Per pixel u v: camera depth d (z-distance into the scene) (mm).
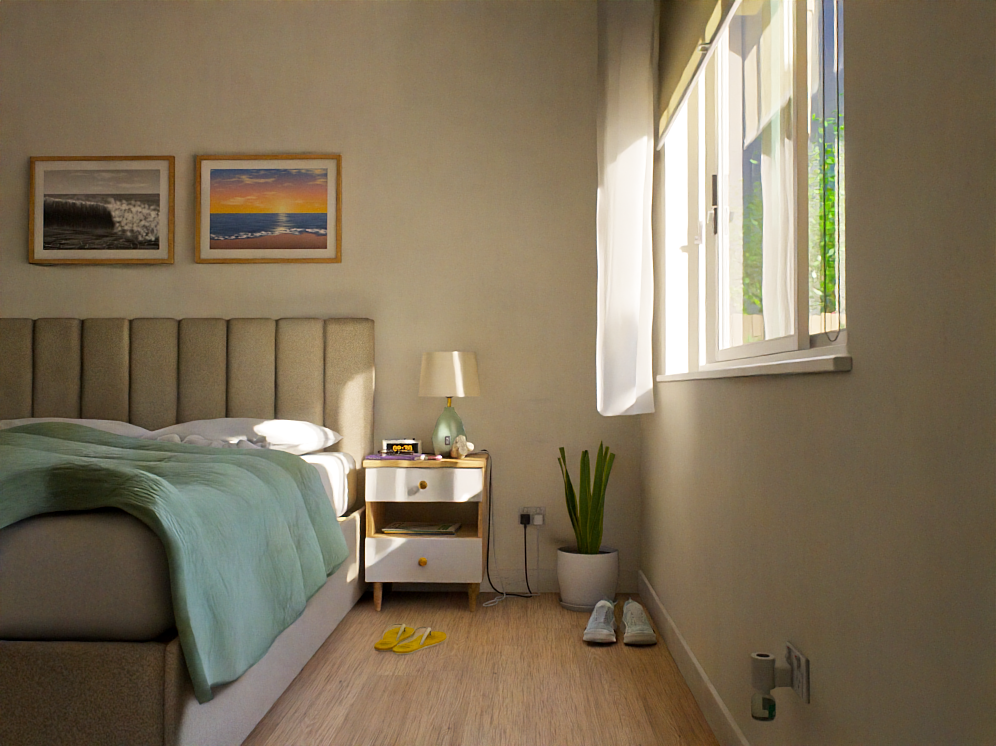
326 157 3869
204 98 3924
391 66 3904
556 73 3883
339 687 2601
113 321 3813
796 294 2017
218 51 3927
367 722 2328
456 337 3873
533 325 3864
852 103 1330
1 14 3957
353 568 3379
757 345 2363
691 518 2645
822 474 1465
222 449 2711
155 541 1753
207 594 1805
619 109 2986
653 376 3454
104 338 3806
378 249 3890
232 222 3883
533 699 2503
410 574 3449
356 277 3890
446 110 3894
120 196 3899
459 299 3876
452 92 3894
